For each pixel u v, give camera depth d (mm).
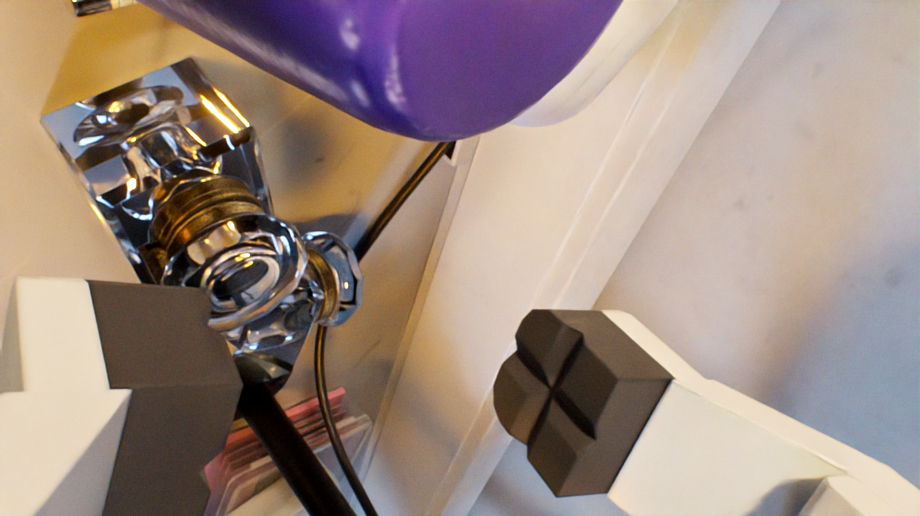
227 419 59
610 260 386
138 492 59
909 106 290
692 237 384
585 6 59
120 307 62
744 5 271
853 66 300
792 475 82
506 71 58
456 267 430
